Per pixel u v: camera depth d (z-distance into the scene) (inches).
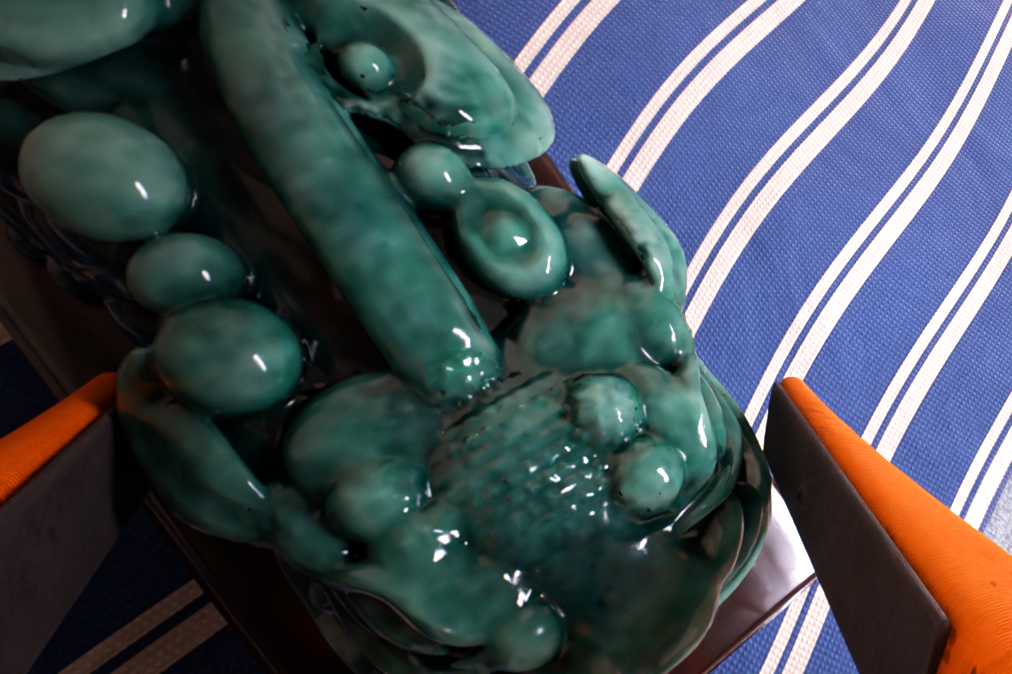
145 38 3.31
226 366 3.02
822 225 8.66
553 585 3.43
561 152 7.59
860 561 3.41
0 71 3.03
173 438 3.04
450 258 3.65
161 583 5.53
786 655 7.32
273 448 3.21
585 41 7.98
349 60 3.47
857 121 9.24
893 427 8.42
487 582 3.27
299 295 3.37
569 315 3.73
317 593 3.42
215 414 3.08
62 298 4.28
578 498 3.47
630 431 3.63
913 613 2.96
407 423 3.31
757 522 4.24
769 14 9.07
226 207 3.33
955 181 9.67
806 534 4.04
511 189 3.69
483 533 3.31
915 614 2.95
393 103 3.56
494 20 7.62
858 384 8.37
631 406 3.63
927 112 9.74
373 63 3.51
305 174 3.26
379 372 3.37
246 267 3.31
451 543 3.24
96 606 5.35
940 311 9.08
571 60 7.87
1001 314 9.45
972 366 9.07
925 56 9.94
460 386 3.41
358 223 3.30
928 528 3.30
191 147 3.32
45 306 4.24
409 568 3.14
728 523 3.97
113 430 3.12
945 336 9.02
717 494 3.90
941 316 9.06
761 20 9.00
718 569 3.87
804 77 9.06
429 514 3.23
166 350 2.98
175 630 5.51
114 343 4.33
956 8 10.32
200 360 2.99
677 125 8.19
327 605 3.42
